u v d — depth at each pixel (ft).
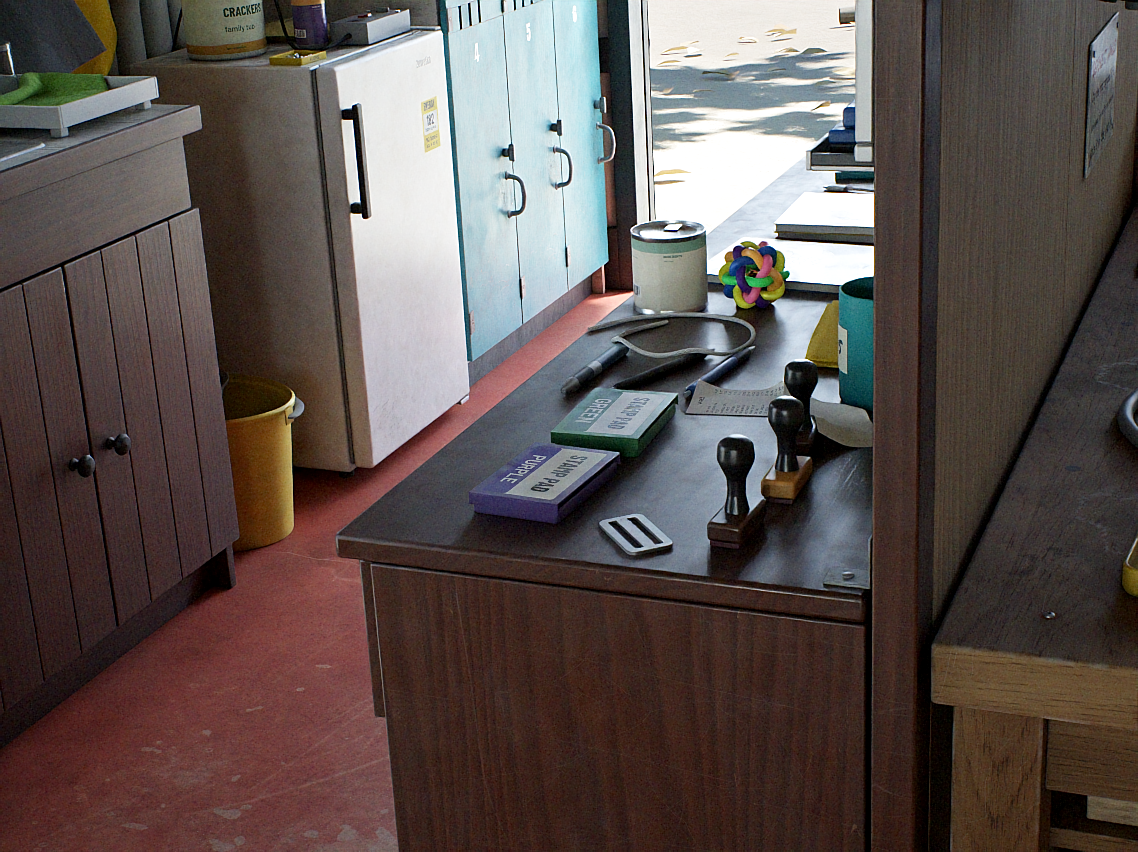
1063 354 5.778
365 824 8.296
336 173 11.420
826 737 4.045
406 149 12.145
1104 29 5.972
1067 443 4.927
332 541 11.320
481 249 13.545
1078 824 4.275
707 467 4.637
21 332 8.703
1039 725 3.976
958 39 3.739
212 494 10.356
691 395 5.131
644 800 4.288
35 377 8.827
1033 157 4.834
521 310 14.324
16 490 8.766
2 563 8.716
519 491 4.405
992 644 3.875
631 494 4.496
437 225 12.666
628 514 4.381
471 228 13.355
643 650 4.147
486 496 4.401
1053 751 4.049
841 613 3.926
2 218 8.520
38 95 9.908
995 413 4.600
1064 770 4.055
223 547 10.509
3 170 8.434
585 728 4.281
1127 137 7.058
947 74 3.664
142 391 9.649
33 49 10.336
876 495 3.791
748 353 5.414
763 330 5.680
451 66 12.831
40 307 8.818
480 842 4.517
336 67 11.228
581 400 5.161
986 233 4.251
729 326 5.737
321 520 11.642
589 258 15.571
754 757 4.133
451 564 4.266
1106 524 4.420
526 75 14.036
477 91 13.255
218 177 11.757
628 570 4.095
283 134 11.468
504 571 4.217
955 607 4.047
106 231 9.258
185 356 9.999
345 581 10.759
